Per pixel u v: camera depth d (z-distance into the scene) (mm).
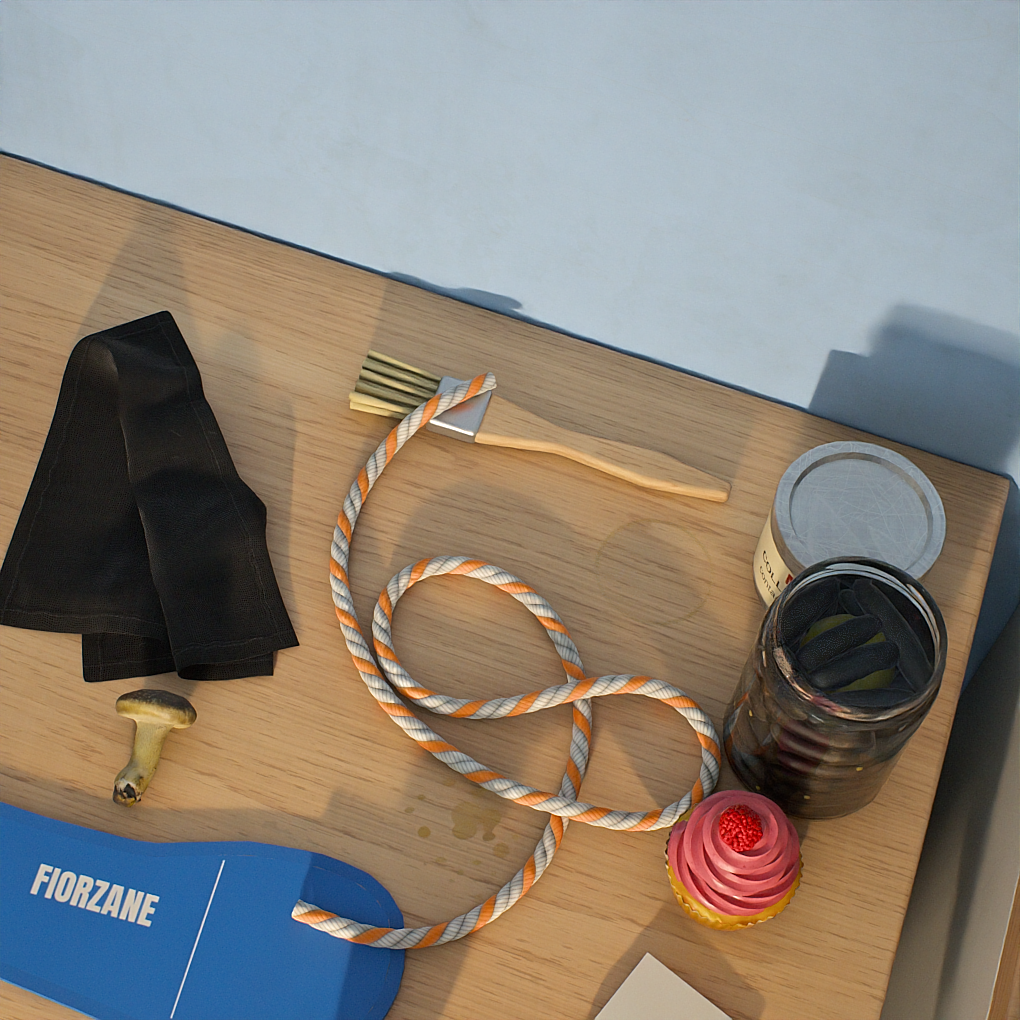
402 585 1104
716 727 1089
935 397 1147
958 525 1161
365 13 1041
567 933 1028
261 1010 992
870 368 1144
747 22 965
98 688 1070
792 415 1187
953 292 1072
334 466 1146
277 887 1023
